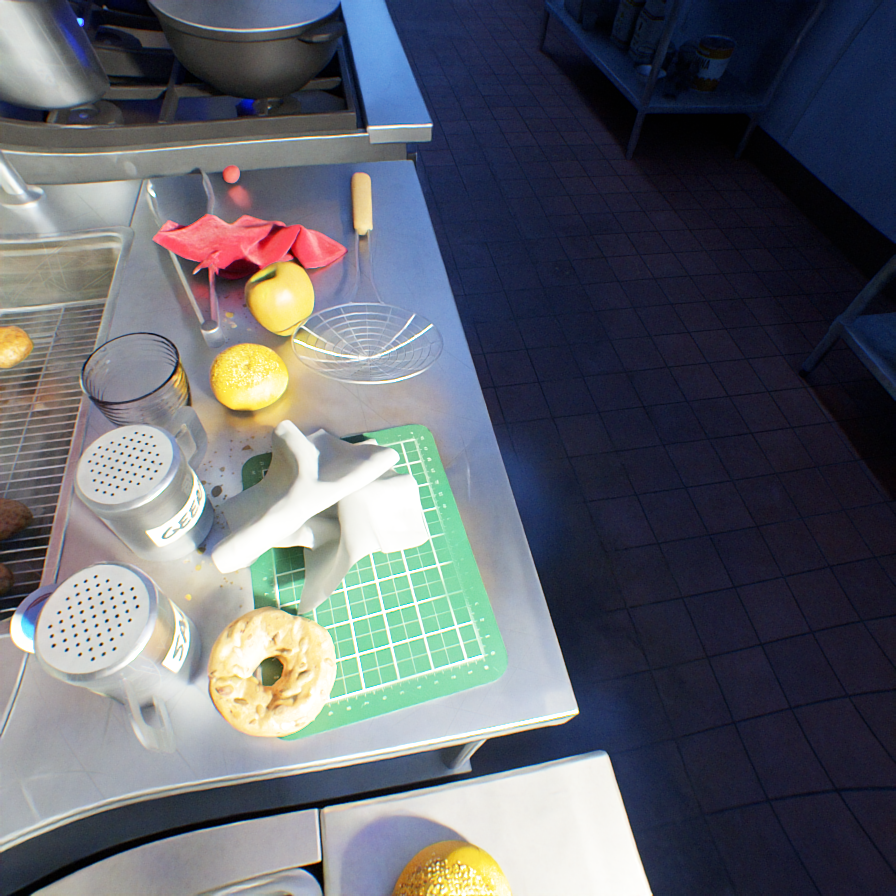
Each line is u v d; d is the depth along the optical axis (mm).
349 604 419
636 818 1092
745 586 1404
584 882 327
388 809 346
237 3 740
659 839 1074
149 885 319
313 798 891
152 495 367
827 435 1713
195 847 328
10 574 486
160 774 349
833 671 1284
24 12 736
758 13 2652
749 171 2696
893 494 1594
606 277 2115
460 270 2097
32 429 615
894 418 1772
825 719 1221
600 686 1246
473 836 339
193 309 604
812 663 1293
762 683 1262
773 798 1127
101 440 388
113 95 865
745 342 1943
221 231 634
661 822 1091
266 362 518
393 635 407
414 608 420
